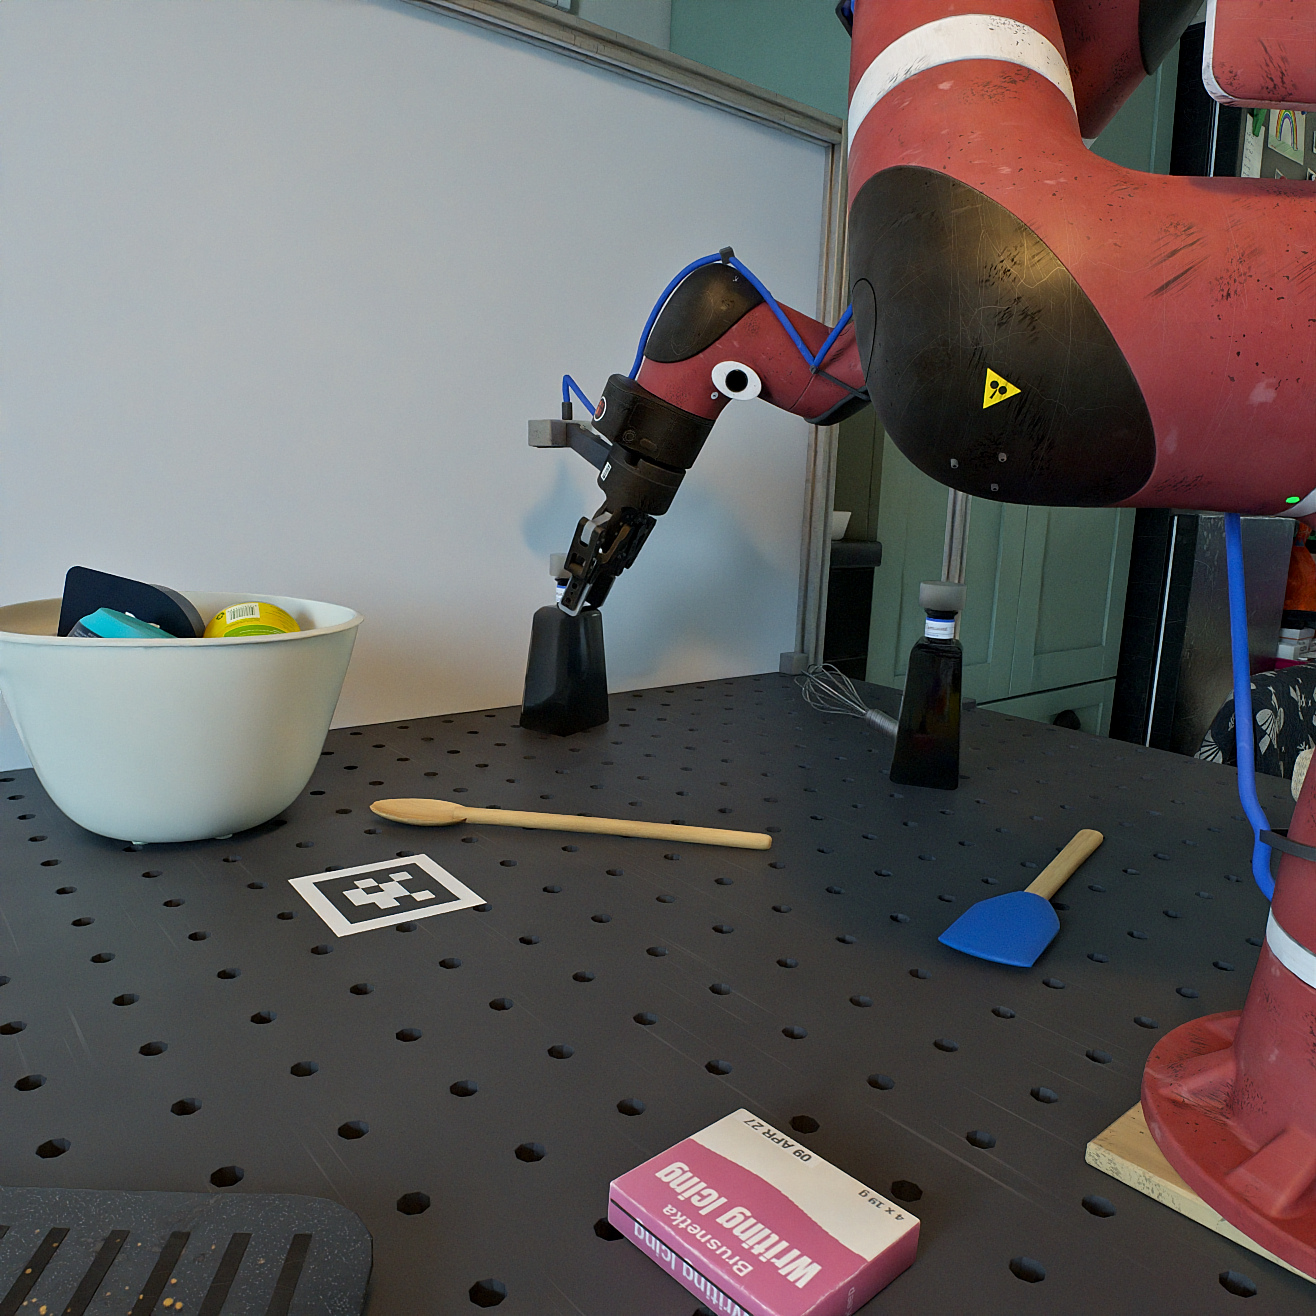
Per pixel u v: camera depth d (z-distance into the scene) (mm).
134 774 631
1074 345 358
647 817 792
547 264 1075
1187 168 2074
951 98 413
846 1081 450
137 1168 369
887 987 538
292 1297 298
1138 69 659
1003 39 426
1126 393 362
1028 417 372
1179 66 2063
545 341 1089
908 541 1698
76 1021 464
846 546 1560
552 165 1058
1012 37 428
